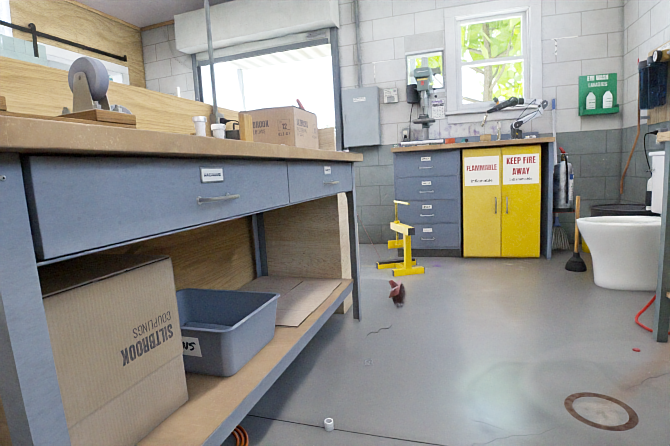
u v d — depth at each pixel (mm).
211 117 1754
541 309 1964
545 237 3011
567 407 1158
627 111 3062
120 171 572
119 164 570
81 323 680
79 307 677
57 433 467
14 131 391
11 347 420
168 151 615
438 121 3636
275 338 1297
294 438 1108
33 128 410
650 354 1427
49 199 467
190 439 801
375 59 3728
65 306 652
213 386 1011
